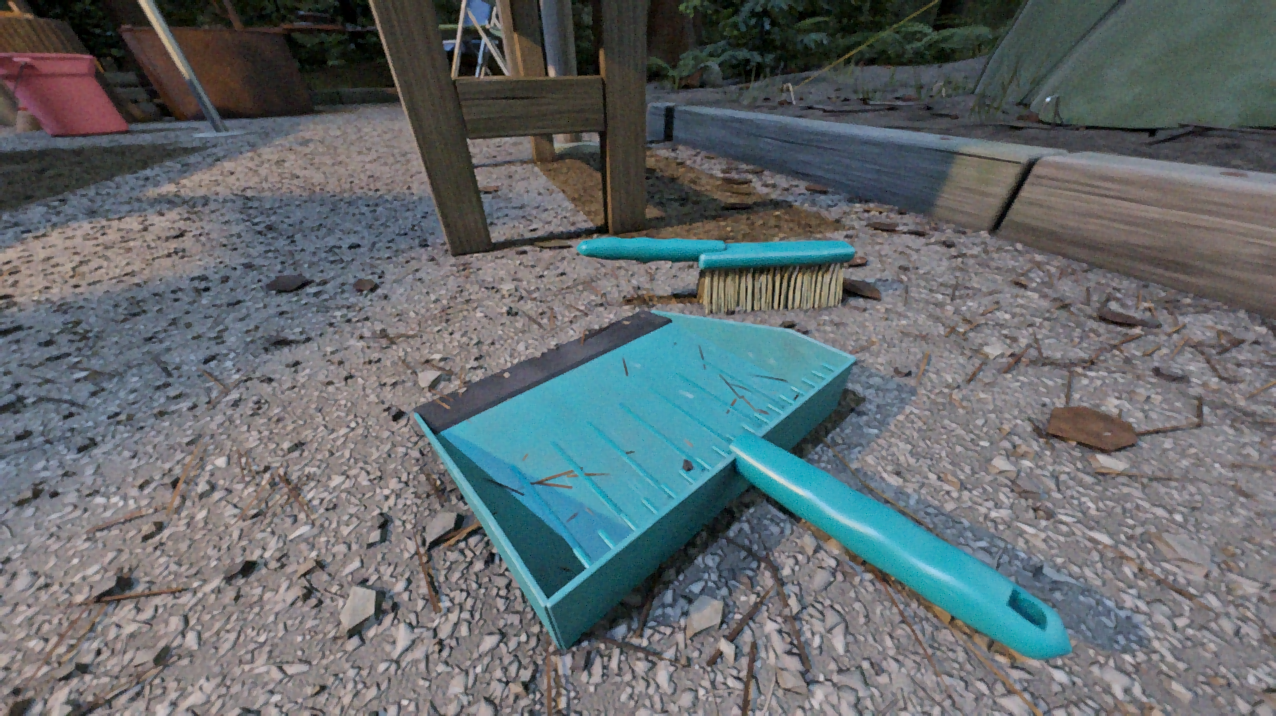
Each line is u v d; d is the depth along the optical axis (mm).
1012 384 316
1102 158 502
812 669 168
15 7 2064
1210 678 163
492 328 398
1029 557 205
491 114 476
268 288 470
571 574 198
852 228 628
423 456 265
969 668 167
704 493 195
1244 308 398
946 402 300
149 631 183
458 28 2253
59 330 401
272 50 2539
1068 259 515
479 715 158
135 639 181
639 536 168
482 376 335
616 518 223
